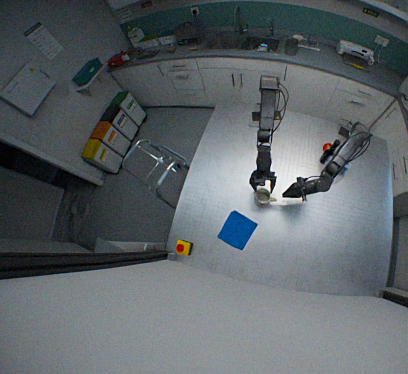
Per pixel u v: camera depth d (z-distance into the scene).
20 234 1.056
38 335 0.073
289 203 0.849
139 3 0.869
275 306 0.491
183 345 0.202
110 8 0.830
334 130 0.969
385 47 1.009
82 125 1.265
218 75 1.452
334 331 0.334
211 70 1.391
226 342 0.245
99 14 0.774
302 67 1.189
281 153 0.922
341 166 0.624
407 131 0.984
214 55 1.190
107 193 1.788
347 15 0.872
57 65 0.691
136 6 0.895
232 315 0.370
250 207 0.846
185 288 0.466
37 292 0.122
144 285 0.375
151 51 1.270
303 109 1.713
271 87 0.538
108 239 1.631
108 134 1.511
